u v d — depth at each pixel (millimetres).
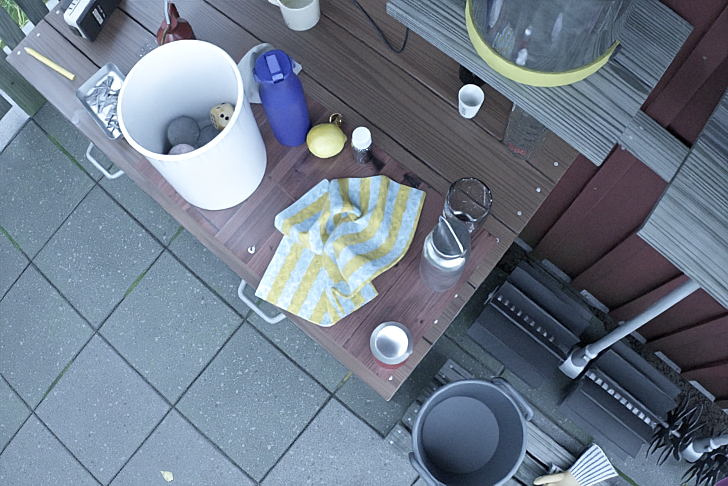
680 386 1989
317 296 1184
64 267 2112
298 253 1203
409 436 1930
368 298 1178
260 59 1039
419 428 1826
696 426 1775
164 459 1953
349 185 1233
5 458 1945
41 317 2070
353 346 1164
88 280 2100
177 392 2007
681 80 971
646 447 1945
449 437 1924
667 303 1355
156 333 2055
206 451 1960
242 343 2047
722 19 808
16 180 2197
